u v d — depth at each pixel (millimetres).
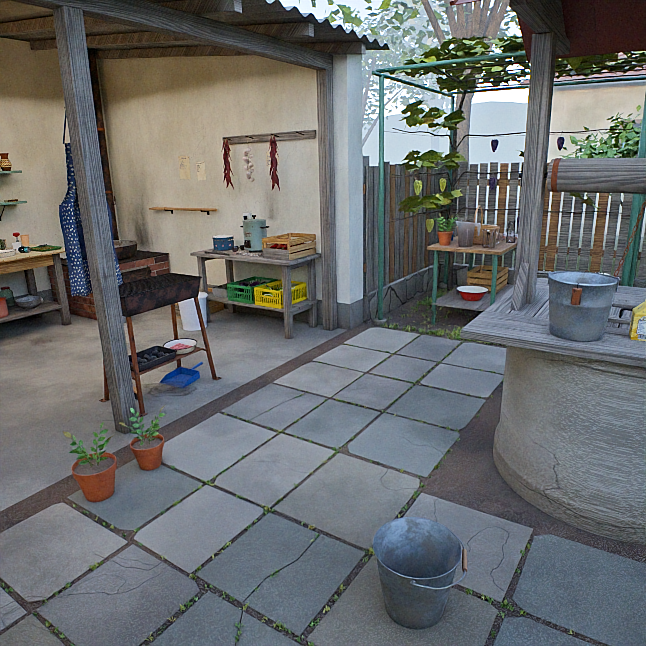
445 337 4443
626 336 1957
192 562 1943
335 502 2285
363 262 4739
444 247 4482
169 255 5850
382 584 1646
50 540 2066
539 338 1962
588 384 1925
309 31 3308
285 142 4570
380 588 1800
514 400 2307
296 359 4025
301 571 1888
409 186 5267
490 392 3343
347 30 3622
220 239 4924
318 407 3202
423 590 1540
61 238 5643
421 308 5362
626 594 1722
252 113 4686
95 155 2520
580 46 2538
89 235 2606
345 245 4506
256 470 2544
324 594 1780
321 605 1733
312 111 4335
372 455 2652
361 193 4537
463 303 4677
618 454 1916
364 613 1697
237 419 3076
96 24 3419
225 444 2796
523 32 2558
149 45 5064
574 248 5377
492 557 1925
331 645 1581
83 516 2216
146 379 3707
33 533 2108
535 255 2376
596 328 1889
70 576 1874
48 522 2177
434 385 3476
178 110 5188
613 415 1890
